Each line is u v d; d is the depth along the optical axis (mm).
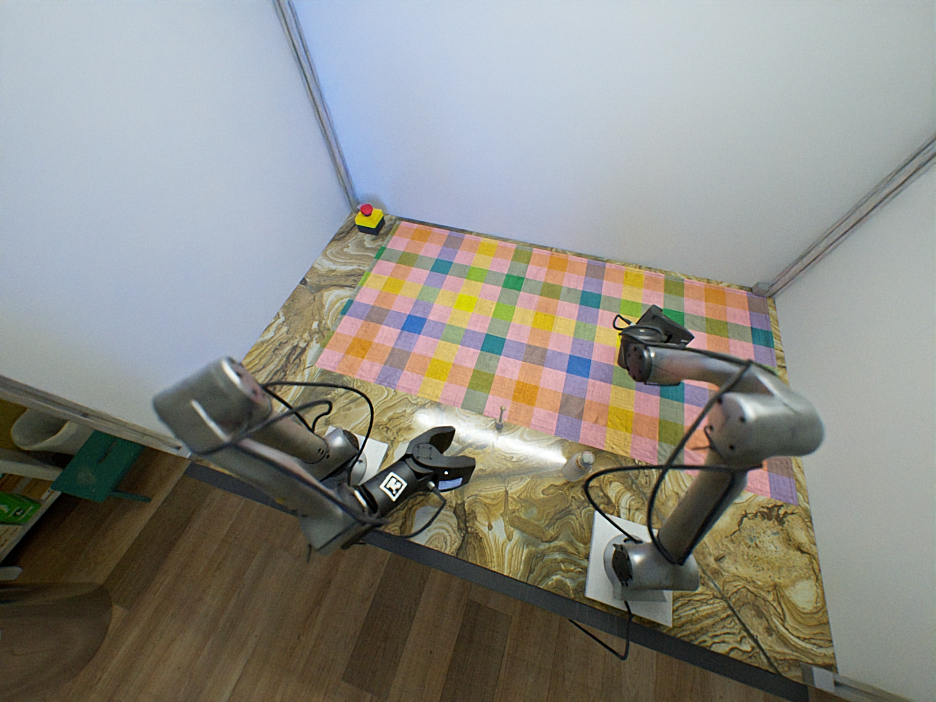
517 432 806
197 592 1388
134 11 538
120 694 1237
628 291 1014
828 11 554
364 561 1434
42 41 458
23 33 442
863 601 577
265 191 852
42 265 511
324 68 860
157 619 1345
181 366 757
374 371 892
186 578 1413
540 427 810
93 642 1272
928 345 580
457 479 632
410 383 873
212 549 1464
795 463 762
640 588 546
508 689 1230
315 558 1442
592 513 717
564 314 975
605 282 1033
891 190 705
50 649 1138
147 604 1370
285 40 801
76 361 578
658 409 829
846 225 778
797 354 856
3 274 477
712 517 395
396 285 1039
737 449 347
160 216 644
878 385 644
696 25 610
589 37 665
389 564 1427
